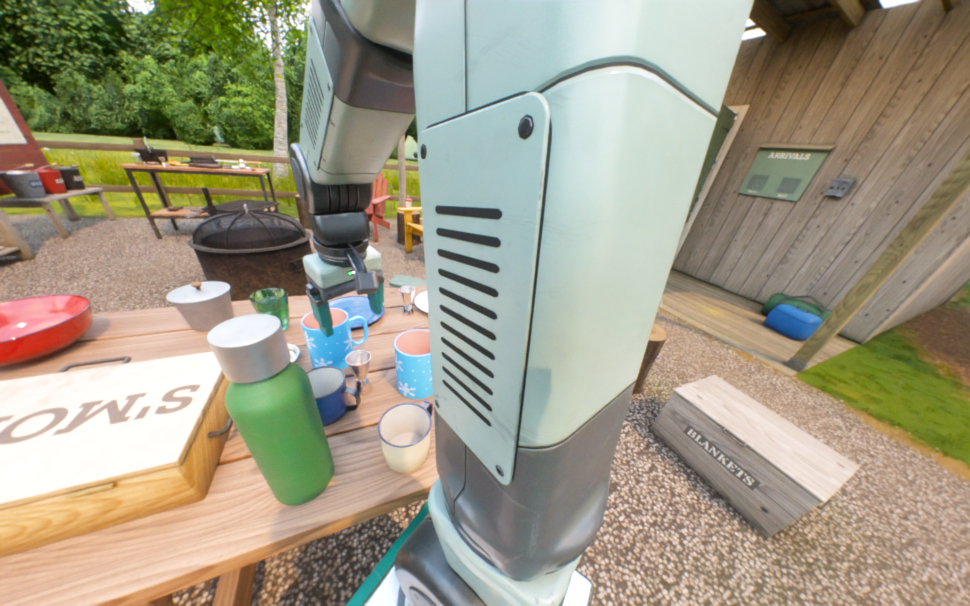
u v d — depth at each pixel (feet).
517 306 0.233
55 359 1.908
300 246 7.399
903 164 7.709
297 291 7.640
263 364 0.924
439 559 0.557
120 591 0.992
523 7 0.164
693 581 3.138
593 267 0.206
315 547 3.074
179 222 12.964
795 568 3.330
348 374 2.076
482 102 0.210
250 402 0.953
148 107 81.632
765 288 10.871
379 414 1.793
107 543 1.103
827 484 3.232
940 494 4.389
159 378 1.464
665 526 3.619
